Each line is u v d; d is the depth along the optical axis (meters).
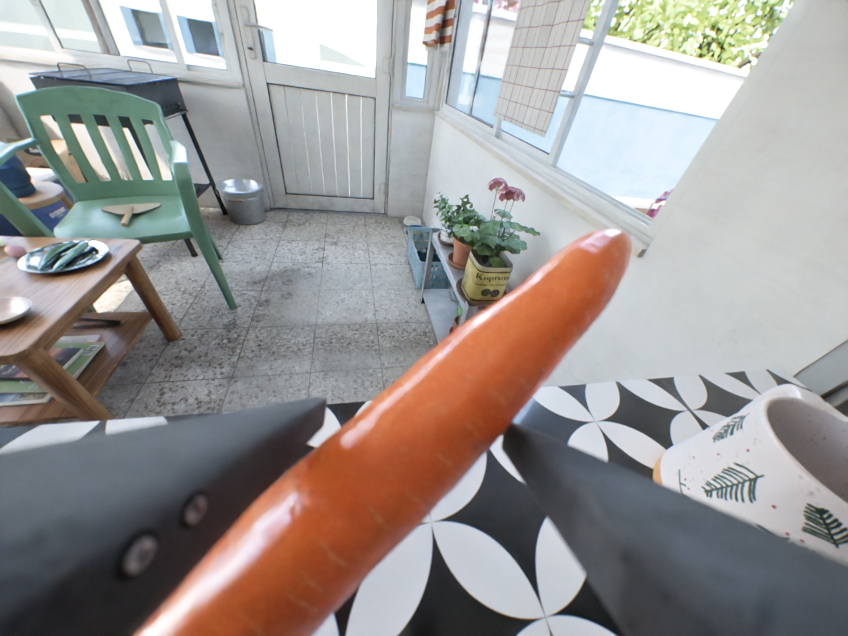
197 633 0.061
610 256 0.092
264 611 0.062
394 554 0.176
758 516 0.162
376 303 1.648
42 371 0.716
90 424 0.207
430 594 0.164
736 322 0.483
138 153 1.947
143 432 0.050
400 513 0.069
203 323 1.367
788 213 0.420
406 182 2.406
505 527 0.194
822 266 0.390
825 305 0.389
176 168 1.054
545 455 0.071
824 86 0.381
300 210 2.419
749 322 0.467
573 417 0.267
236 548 0.068
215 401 1.089
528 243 1.055
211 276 1.633
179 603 0.065
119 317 1.146
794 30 0.421
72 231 1.059
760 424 0.170
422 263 1.672
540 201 0.979
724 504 0.176
